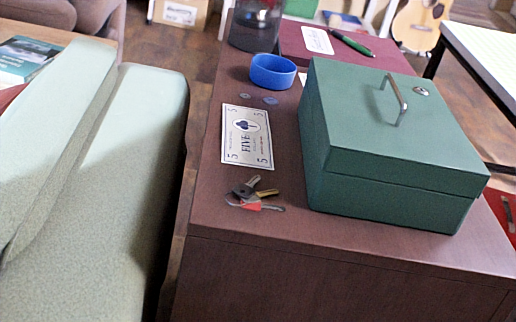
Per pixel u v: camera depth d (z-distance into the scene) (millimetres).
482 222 665
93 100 810
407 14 3490
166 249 1187
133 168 713
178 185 1185
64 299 515
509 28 5133
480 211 686
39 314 496
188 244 570
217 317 630
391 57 1067
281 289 603
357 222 612
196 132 2354
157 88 919
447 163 582
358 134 596
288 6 3386
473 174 581
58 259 556
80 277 542
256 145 702
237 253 575
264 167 666
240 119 753
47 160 631
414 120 658
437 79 3542
